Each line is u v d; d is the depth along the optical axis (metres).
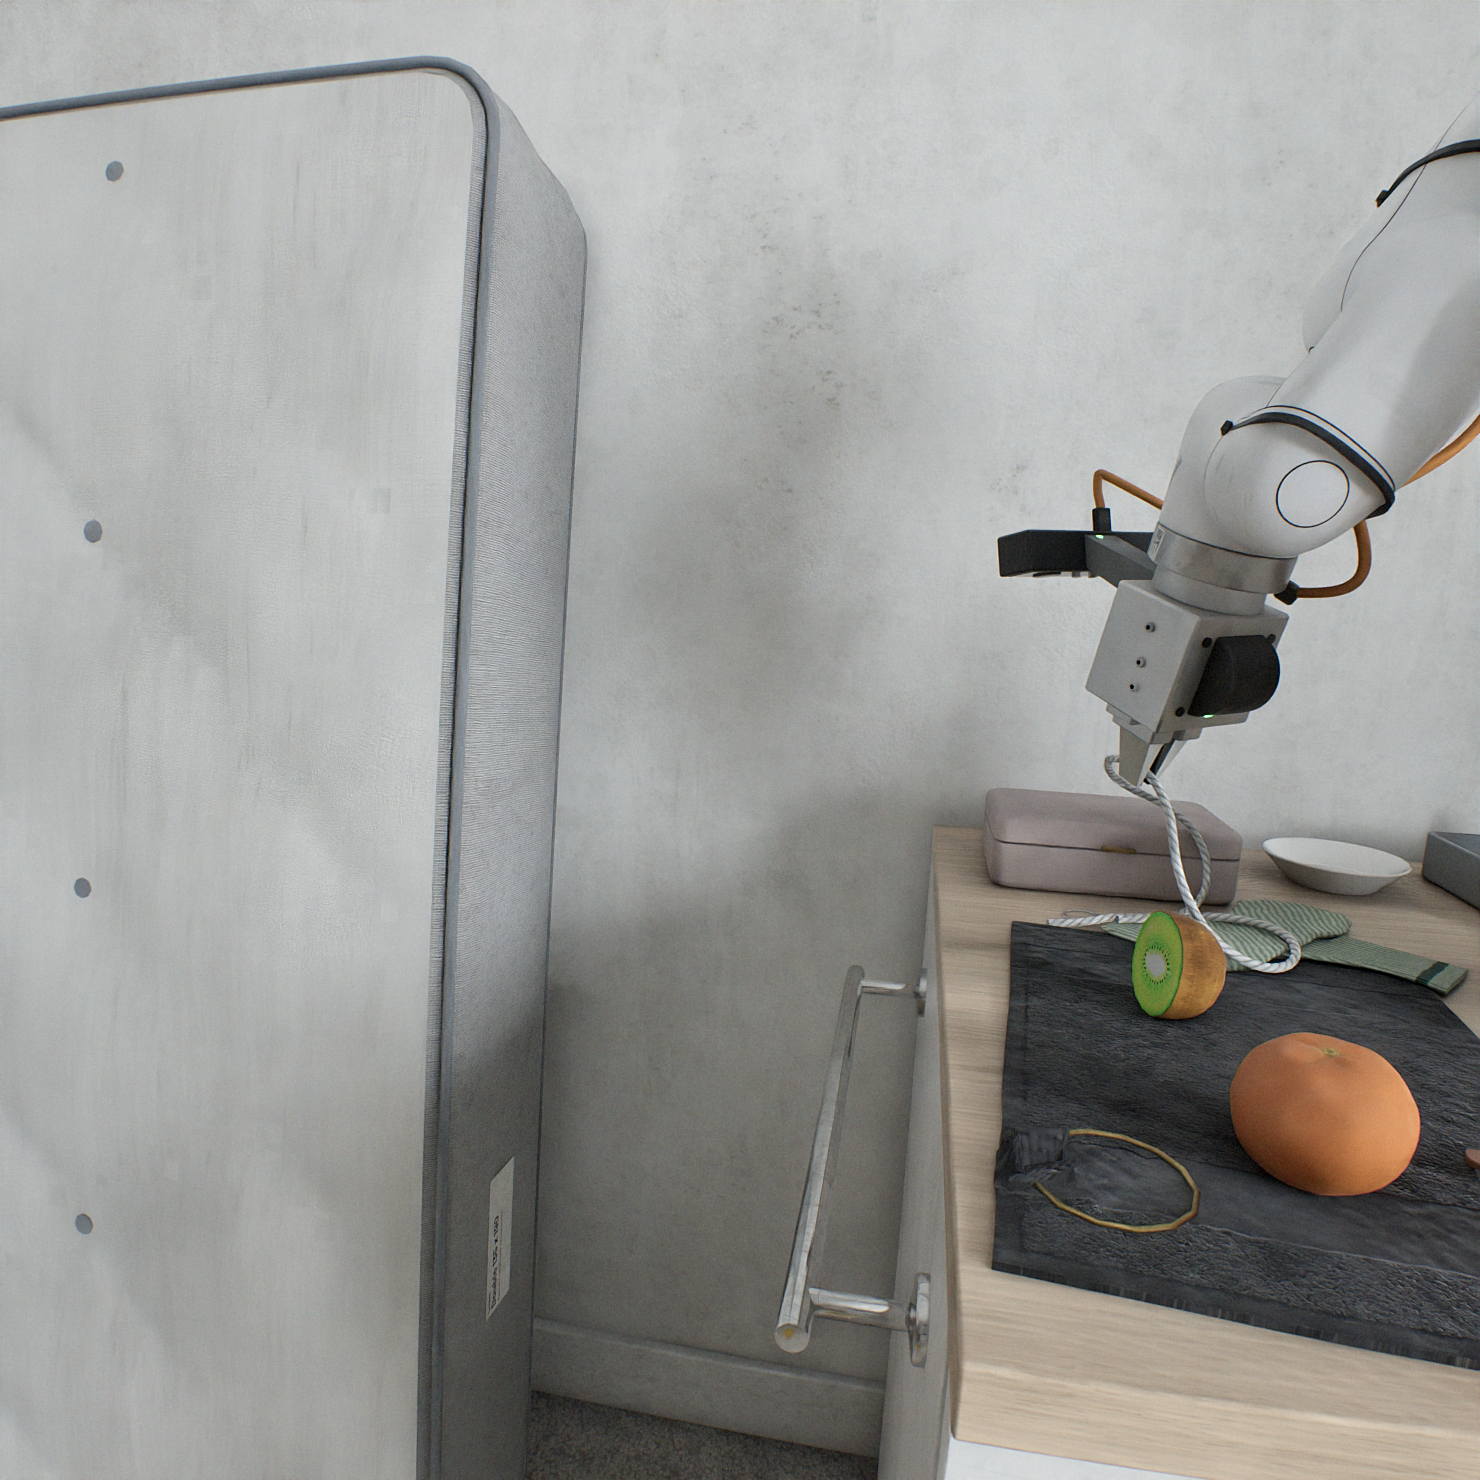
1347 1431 0.248
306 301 0.715
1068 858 0.700
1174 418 0.824
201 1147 0.759
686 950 0.995
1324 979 0.547
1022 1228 0.323
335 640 0.719
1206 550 0.500
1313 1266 0.305
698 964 0.995
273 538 0.719
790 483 0.897
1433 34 0.735
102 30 0.955
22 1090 0.789
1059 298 0.826
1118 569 0.583
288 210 0.709
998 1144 0.379
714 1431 1.067
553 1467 1.011
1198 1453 0.257
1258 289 0.794
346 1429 0.740
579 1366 1.091
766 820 0.955
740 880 0.971
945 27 0.806
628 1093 1.036
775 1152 1.014
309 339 0.713
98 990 0.769
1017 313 0.834
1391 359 0.402
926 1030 0.704
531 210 0.744
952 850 0.814
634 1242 1.066
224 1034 0.751
